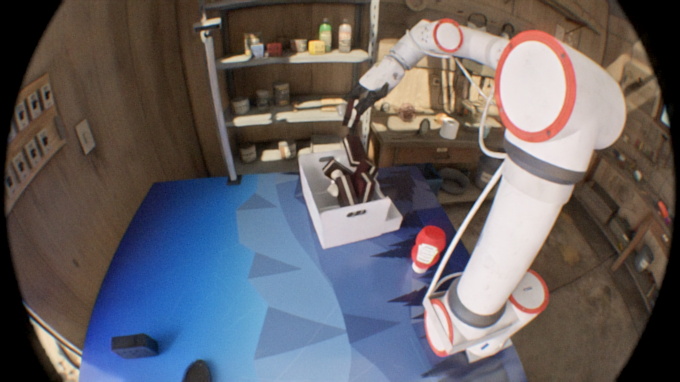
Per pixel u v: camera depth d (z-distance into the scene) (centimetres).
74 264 50.6
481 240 32.1
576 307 122.5
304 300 62.3
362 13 134.8
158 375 39.5
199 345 48.8
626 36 100.8
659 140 94.4
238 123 134.7
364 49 154.4
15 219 24.4
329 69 160.7
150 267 64.5
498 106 24.5
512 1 130.7
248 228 81.4
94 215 65.9
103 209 71.8
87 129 60.4
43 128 35.1
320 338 54.1
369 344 53.1
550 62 15.6
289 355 50.2
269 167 161.6
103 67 64.1
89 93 58.9
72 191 53.9
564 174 19.0
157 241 73.1
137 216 81.5
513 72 21.0
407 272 69.9
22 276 23.3
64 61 40.0
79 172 57.9
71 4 30.9
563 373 86.2
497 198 28.7
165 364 42.5
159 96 115.6
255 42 120.8
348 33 122.2
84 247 57.8
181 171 148.3
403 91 176.9
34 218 33.6
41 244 35.5
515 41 19.4
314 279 67.6
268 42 143.0
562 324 115.1
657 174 102.9
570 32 141.3
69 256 48.7
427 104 185.6
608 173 182.8
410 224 85.3
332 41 148.6
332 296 63.6
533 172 21.6
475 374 44.5
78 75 50.0
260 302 60.8
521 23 140.8
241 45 140.9
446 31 45.7
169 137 131.3
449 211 209.9
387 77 58.6
